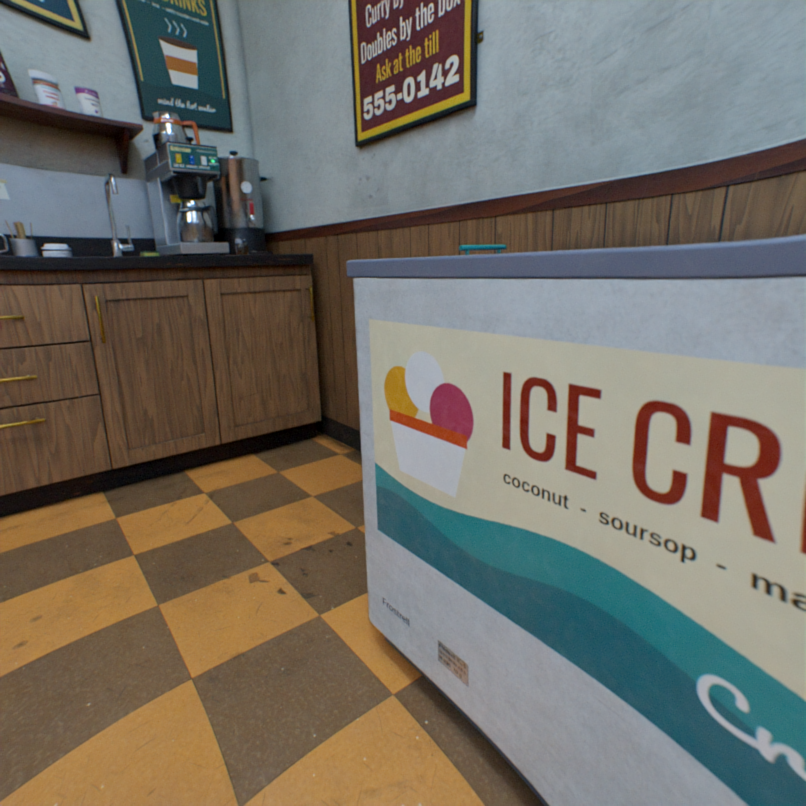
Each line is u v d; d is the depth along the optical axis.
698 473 0.537
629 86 1.178
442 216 1.711
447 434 0.848
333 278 2.340
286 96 2.420
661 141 1.140
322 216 2.332
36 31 2.267
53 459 1.893
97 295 1.891
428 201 1.758
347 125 2.067
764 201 1.017
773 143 1.002
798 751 0.533
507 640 0.811
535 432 0.700
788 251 0.455
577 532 0.671
